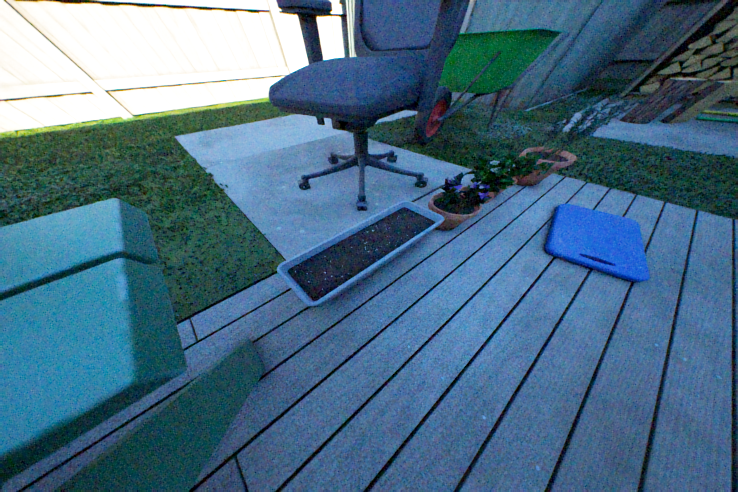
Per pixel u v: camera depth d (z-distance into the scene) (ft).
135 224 0.613
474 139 4.281
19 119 5.692
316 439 1.065
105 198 2.971
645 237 2.086
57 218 0.571
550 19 4.698
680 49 6.811
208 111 7.409
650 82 6.363
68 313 0.355
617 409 1.119
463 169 3.349
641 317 1.486
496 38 2.693
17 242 0.499
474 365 1.291
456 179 1.753
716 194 2.608
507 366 1.282
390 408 1.149
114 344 0.314
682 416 1.091
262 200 2.812
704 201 2.458
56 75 5.527
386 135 4.652
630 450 1.006
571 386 1.199
